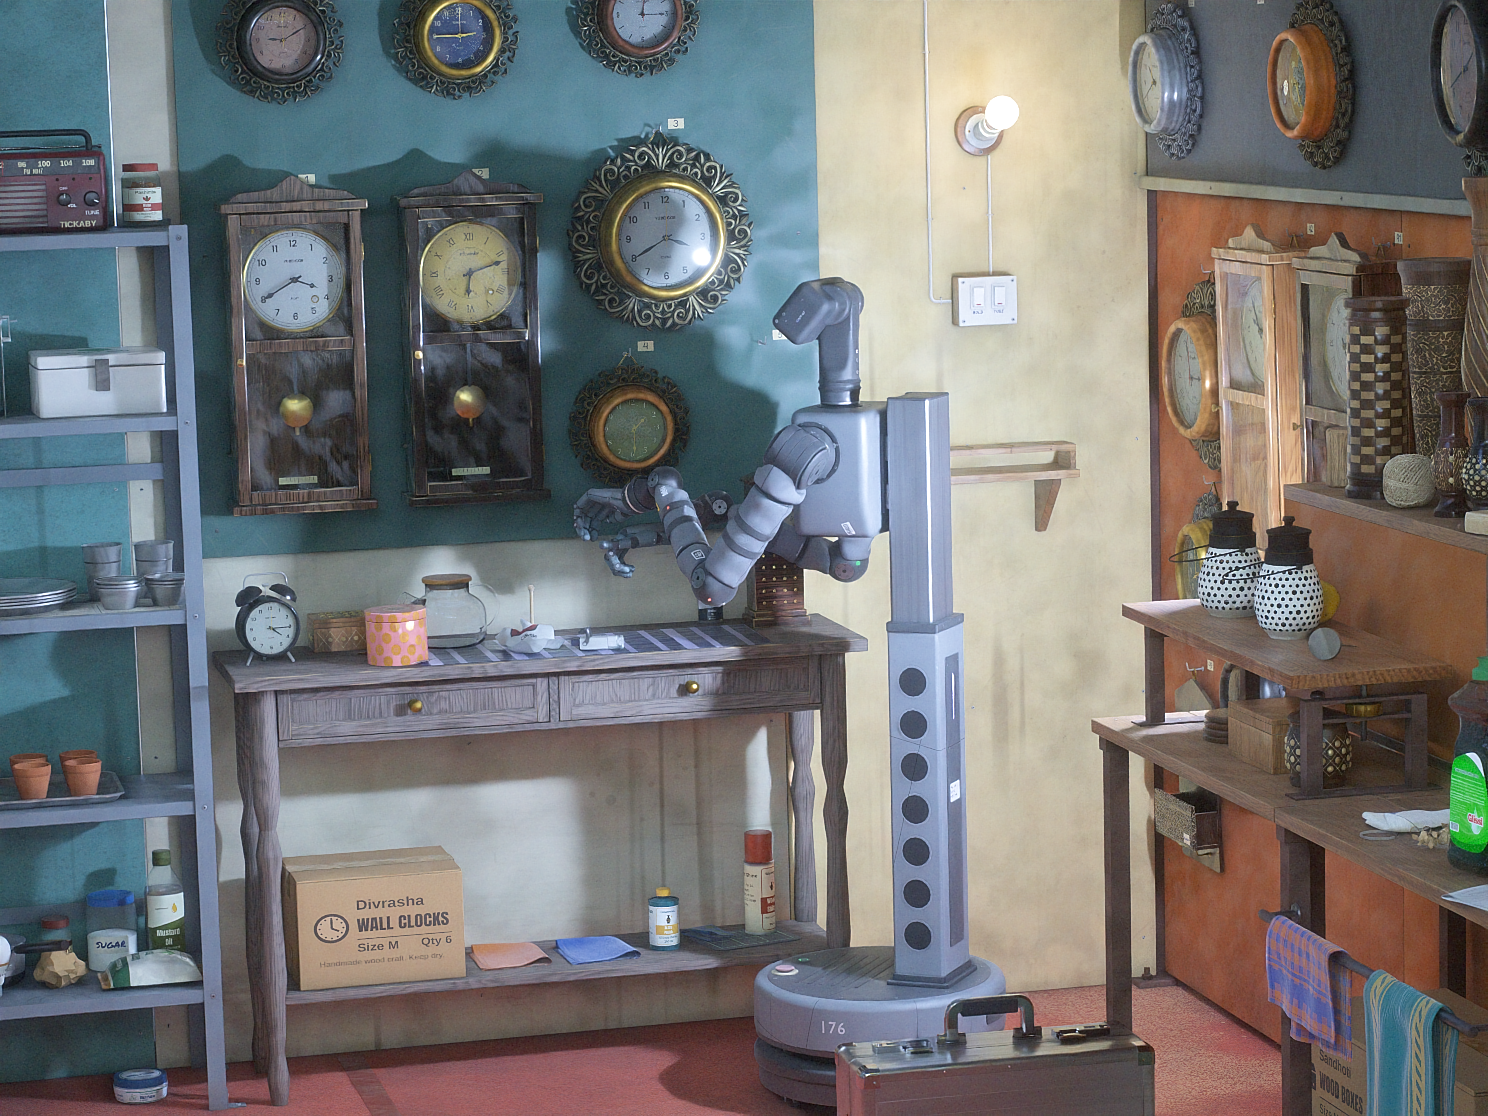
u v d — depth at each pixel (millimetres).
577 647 6913
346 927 6827
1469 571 5338
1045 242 7308
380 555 7064
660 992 7303
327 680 6703
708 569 6553
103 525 6932
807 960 6864
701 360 7156
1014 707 7409
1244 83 6835
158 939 6932
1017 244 7294
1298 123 6486
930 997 6587
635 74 7038
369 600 7070
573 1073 6983
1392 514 5579
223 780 7044
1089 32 7277
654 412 7101
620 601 7188
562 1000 7257
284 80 6830
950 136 7235
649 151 7042
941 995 6598
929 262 7250
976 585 7359
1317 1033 5006
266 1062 7037
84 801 6713
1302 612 5498
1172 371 7120
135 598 6706
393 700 6788
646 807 7250
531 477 7004
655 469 6746
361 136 6947
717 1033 7240
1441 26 5844
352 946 6835
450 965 6884
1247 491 6803
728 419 7183
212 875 6746
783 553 6957
